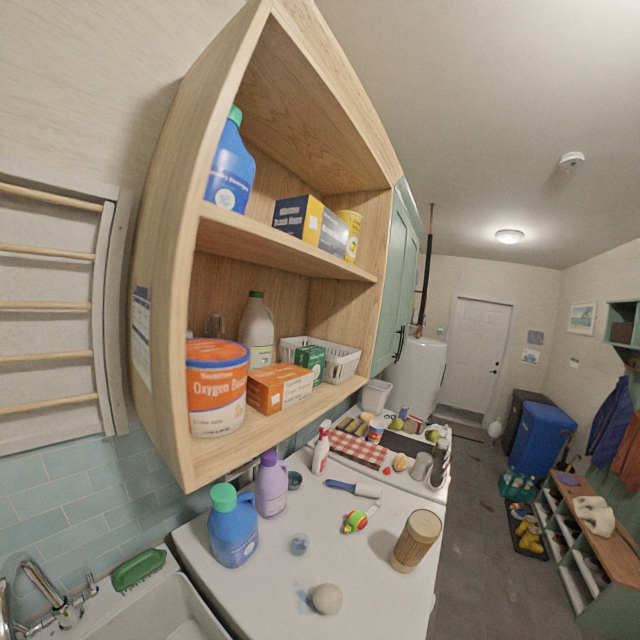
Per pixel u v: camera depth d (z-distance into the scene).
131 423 0.389
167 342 0.200
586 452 1.030
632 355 0.873
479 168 1.025
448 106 0.669
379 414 1.353
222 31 0.215
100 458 0.316
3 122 0.116
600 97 0.326
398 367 1.724
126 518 0.347
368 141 0.503
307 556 0.423
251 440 0.350
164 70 0.277
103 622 0.175
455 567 0.867
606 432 0.893
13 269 0.176
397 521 0.559
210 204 0.224
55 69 0.139
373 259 0.769
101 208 0.263
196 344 0.388
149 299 0.240
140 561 0.302
